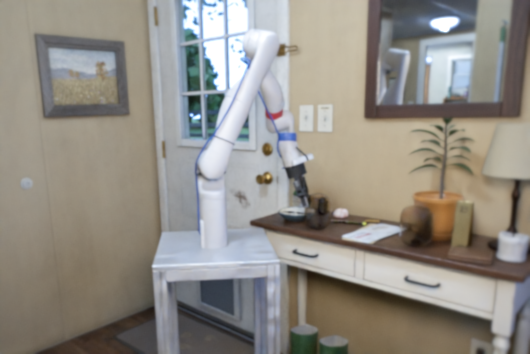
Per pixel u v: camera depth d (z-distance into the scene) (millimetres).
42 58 2214
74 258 2504
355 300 1965
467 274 1310
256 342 1844
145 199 2789
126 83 2560
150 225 2842
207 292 2658
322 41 1862
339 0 1778
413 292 1436
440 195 1549
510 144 1288
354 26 1753
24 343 2366
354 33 1758
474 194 1553
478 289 1290
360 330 1974
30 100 2225
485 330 1604
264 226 1798
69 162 2409
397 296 1822
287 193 2112
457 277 1326
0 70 2110
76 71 2364
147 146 2748
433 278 1377
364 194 1847
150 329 2619
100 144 2524
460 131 1550
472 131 1523
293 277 2192
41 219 2343
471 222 1409
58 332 2495
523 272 1206
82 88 2399
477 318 1617
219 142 1457
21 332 2347
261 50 1411
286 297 2225
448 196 1568
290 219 1792
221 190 1515
